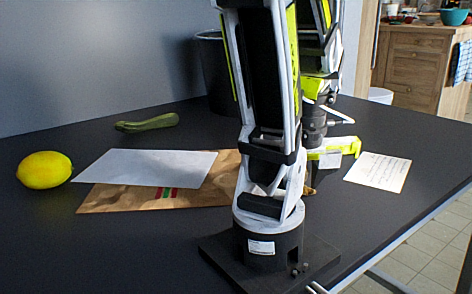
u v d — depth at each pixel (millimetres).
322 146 570
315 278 442
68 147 866
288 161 384
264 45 374
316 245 482
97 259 489
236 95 393
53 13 927
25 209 612
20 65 915
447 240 1794
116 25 1035
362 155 780
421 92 3030
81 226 562
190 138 901
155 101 1183
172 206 605
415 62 3007
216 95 1042
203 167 740
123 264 479
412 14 3707
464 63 2873
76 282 450
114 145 870
